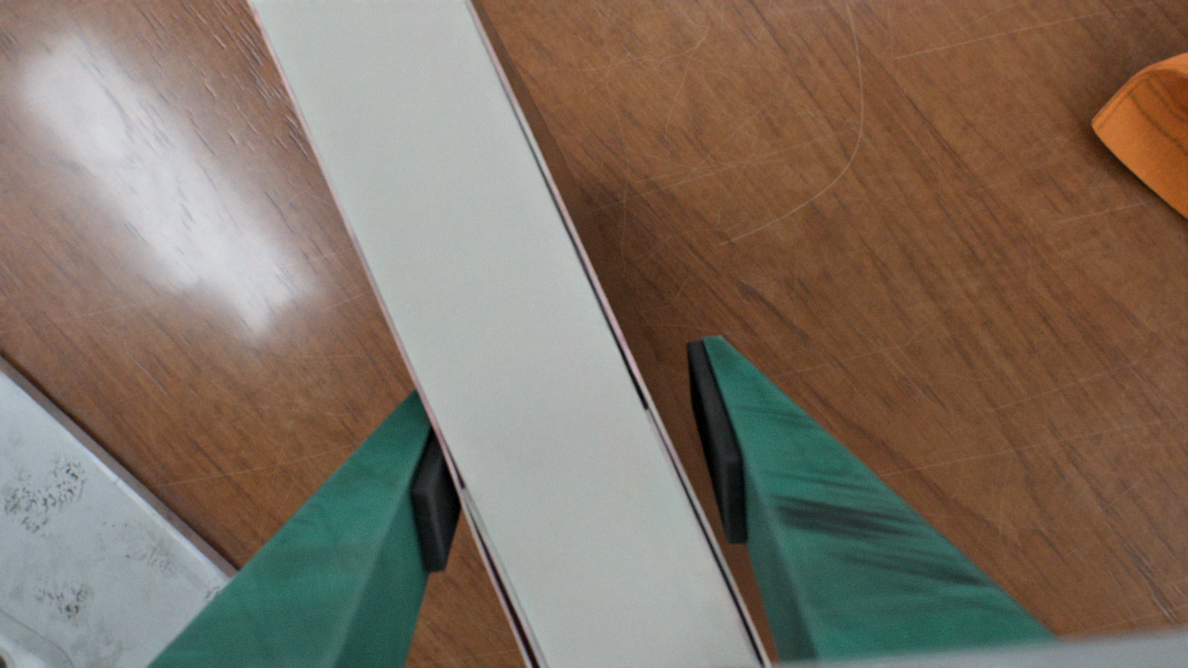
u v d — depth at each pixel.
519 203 0.086
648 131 0.293
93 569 0.297
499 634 0.302
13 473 0.298
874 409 0.292
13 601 0.299
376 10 0.086
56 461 0.297
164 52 0.300
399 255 0.086
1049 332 0.289
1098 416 0.289
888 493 0.071
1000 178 0.288
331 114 0.086
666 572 0.086
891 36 0.288
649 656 0.086
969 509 0.292
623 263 0.295
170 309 0.303
